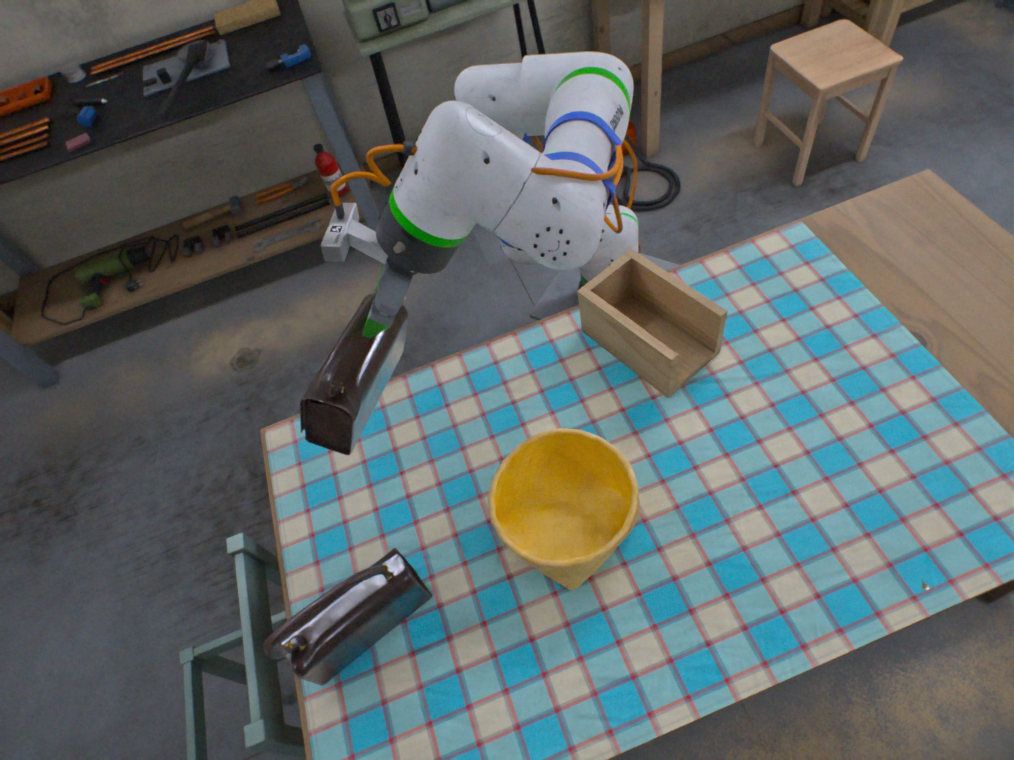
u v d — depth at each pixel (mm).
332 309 2692
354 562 1149
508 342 1371
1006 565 980
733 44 3280
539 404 1272
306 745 997
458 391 1320
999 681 1608
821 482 1096
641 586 1048
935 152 2647
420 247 754
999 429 1099
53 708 1946
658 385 1230
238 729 1829
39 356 2816
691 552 1066
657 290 1275
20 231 2774
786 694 1665
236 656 1946
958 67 2917
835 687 1656
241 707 1861
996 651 1645
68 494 2379
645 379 1259
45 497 2388
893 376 1185
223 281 2898
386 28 2260
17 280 2938
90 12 2274
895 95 2878
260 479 2283
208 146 2773
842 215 1422
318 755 985
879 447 1114
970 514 1029
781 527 1065
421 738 975
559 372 1307
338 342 813
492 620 1055
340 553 1163
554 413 1255
